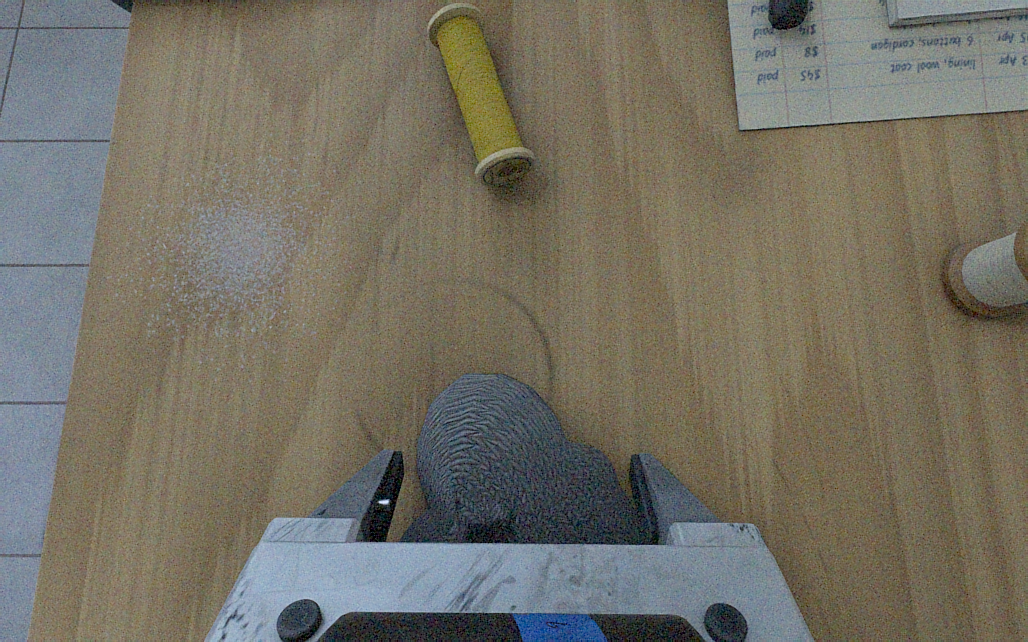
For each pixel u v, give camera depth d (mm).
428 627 63
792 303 172
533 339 170
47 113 1067
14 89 1078
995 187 180
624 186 180
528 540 136
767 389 167
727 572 89
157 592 155
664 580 88
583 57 190
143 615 154
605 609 83
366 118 185
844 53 185
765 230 177
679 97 187
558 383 167
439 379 168
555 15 193
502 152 161
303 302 172
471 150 183
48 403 956
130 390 167
